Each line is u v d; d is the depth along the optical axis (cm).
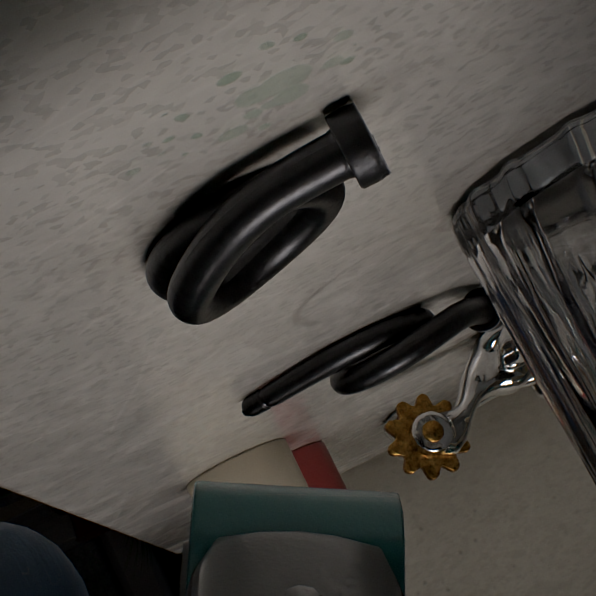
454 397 71.3
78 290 28.8
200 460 54.1
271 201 25.7
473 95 28.8
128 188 24.9
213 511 12.1
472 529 78.9
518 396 79.9
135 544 528.5
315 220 28.7
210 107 23.2
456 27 25.0
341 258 36.0
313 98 24.9
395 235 36.3
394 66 25.3
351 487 79.6
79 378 35.1
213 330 36.8
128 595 527.9
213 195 27.0
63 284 28.0
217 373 41.6
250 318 37.4
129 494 53.9
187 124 23.4
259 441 56.4
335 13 22.1
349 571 11.3
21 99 19.9
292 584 11.0
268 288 35.4
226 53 21.6
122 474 49.4
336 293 39.2
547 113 32.5
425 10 23.6
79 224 25.4
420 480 79.5
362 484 79.6
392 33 23.9
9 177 22.2
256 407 46.3
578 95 32.3
